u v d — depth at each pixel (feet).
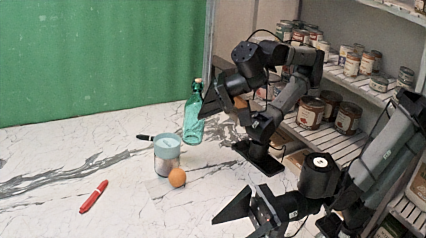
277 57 2.327
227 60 9.512
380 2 2.933
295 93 2.740
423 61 2.414
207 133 3.312
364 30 4.600
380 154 1.356
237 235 1.988
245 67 2.129
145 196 2.370
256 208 1.572
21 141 2.983
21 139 3.019
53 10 2.939
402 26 3.695
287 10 6.565
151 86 3.839
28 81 3.136
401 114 1.305
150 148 3.017
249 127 2.678
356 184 1.422
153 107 3.863
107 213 2.164
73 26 3.130
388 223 3.120
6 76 3.015
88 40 3.251
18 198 2.186
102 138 3.150
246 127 2.707
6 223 1.894
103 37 3.332
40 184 2.393
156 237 1.972
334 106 5.080
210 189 2.468
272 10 7.075
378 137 1.433
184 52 3.805
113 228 2.026
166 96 3.973
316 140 4.667
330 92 5.397
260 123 2.623
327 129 4.998
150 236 1.978
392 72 4.109
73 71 3.353
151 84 3.827
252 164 2.782
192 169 2.721
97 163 2.745
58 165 2.669
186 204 2.298
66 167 2.653
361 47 4.328
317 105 4.844
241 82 2.302
